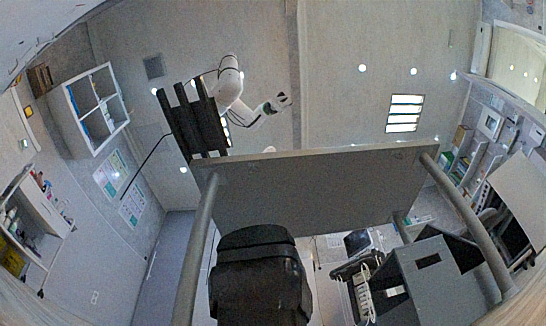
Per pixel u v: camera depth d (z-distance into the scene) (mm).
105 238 1827
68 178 1406
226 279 520
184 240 2889
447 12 1562
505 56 1720
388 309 670
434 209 2880
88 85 1431
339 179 958
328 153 859
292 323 421
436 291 441
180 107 788
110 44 1731
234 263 569
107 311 1449
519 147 1307
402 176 969
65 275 1078
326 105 2436
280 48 1984
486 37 1388
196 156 2787
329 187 988
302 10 1741
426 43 1875
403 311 479
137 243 2442
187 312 426
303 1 1684
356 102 2410
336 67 2148
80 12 419
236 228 1174
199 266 561
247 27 1835
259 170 908
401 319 478
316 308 1838
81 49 1458
